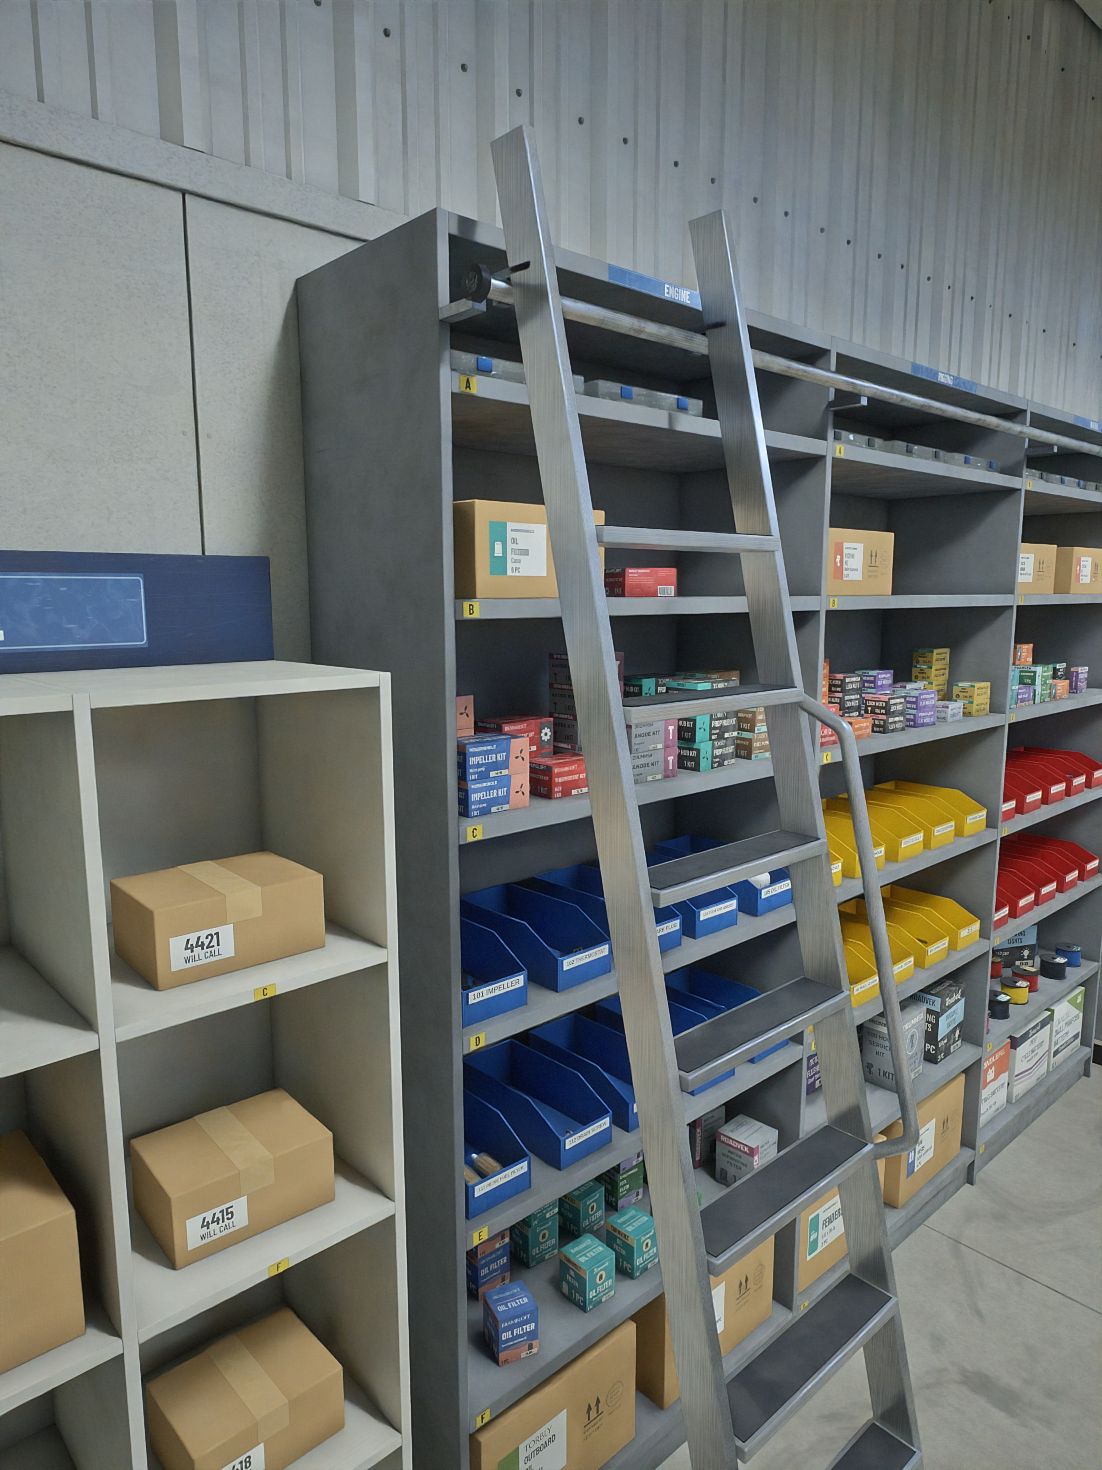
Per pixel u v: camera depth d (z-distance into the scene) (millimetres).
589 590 1238
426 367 1349
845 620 2845
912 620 2916
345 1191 1464
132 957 1301
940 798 2875
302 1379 1469
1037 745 3630
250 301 1547
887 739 2292
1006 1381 2228
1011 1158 3105
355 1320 1575
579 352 1965
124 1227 1160
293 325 1600
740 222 2347
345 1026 1496
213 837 1594
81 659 1384
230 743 1596
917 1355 2305
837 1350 1379
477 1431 1664
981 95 3084
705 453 1947
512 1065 1998
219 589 1510
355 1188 1471
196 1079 1621
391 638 1487
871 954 2515
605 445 1836
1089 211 3734
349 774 1406
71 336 1378
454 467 1841
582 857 2198
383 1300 1496
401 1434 1497
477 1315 1825
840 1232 2447
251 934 1306
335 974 1323
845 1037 1506
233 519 1568
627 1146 1796
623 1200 2135
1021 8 3197
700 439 1769
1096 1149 3153
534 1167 1724
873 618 2952
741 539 1433
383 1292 1493
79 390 1392
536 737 1770
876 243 2769
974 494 2740
